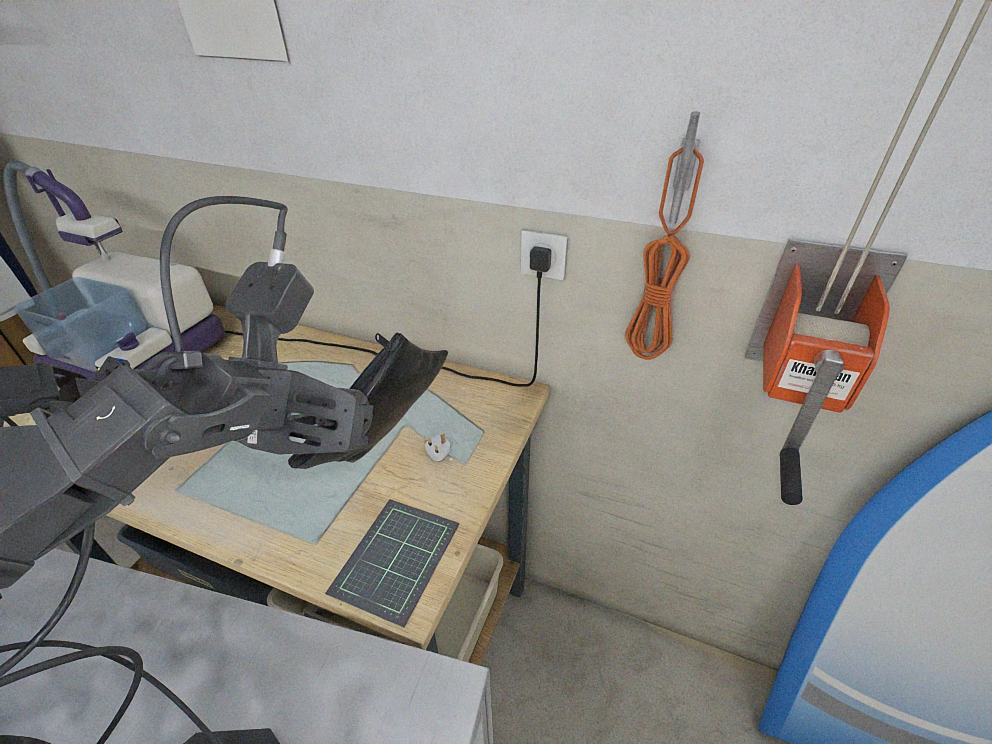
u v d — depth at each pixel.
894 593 0.969
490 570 1.373
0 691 0.649
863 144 0.668
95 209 1.346
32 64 1.127
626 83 0.726
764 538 1.149
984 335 0.747
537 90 0.774
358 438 0.389
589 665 1.442
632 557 1.373
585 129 0.781
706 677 1.416
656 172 0.780
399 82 0.846
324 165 0.998
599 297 0.943
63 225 1.093
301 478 0.919
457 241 0.986
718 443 1.040
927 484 0.860
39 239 1.530
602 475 1.226
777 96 0.671
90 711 0.630
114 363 0.731
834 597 1.027
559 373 1.087
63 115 1.184
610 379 1.046
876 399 0.863
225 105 1.001
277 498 0.886
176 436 0.298
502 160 0.859
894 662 1.036
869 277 0.751
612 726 1.329
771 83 0.665
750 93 0.680
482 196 0.911
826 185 0.709
